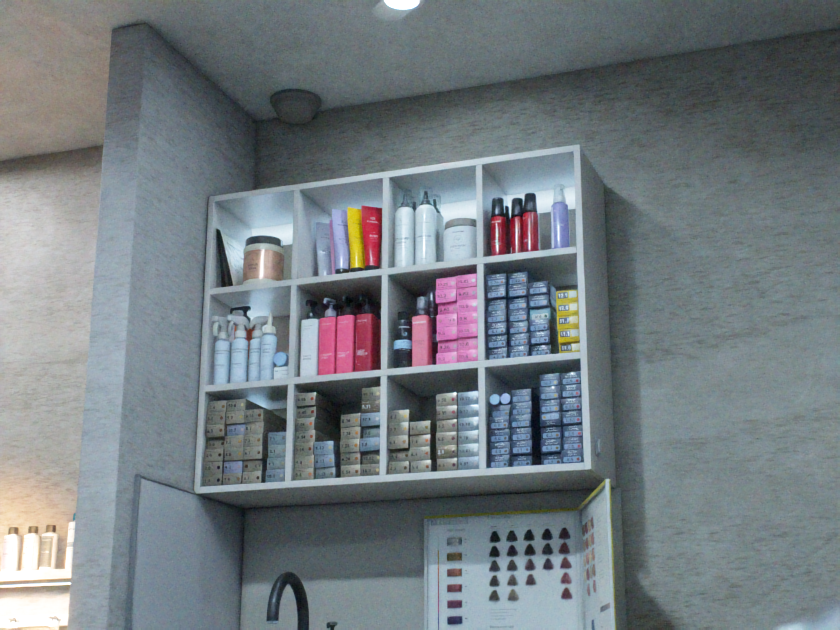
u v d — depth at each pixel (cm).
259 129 386.5
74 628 294.2
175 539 320.2
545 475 307.3
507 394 312.9
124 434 305.6
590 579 304.4
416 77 361.4
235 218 363.9
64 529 372.0
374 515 341.3
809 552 304.7
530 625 316.5
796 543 306.2
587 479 312.3
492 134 360.7
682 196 337.9
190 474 331.8
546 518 322.0
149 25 334.9
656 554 316.0
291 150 380.9
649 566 315.8
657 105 346.9
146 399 315.9
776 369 318.3
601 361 321.3
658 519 318.0
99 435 305.5
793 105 334.6
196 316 342.4
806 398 314.2
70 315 391.0
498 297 319.3
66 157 407.3
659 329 330.5
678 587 312.3
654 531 317.6
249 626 344.6
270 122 385.9
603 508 288.3
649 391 327.1
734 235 330.6
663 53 348.7
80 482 303.8
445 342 322.2
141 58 331.0
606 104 351.8
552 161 327.9
